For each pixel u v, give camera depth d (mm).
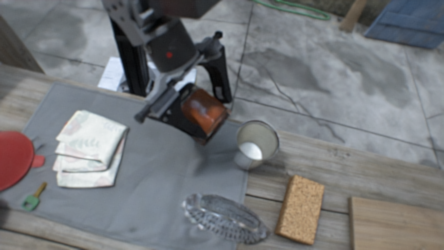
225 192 431
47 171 396
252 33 1862
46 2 1716
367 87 1790
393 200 472
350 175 485
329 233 422
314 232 391
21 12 1630
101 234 365
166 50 265
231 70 1645
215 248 383
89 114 442
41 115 443
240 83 1604
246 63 1697
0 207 358
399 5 1789
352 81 1792
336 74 1797
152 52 269
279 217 416
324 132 1523
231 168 454
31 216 360
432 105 1828
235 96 1548
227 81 365
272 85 1638
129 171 421
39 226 355
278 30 1932
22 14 1623
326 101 1650
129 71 728
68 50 1528
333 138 1513
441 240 431
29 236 347
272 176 460
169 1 206
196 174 437
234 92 1563
